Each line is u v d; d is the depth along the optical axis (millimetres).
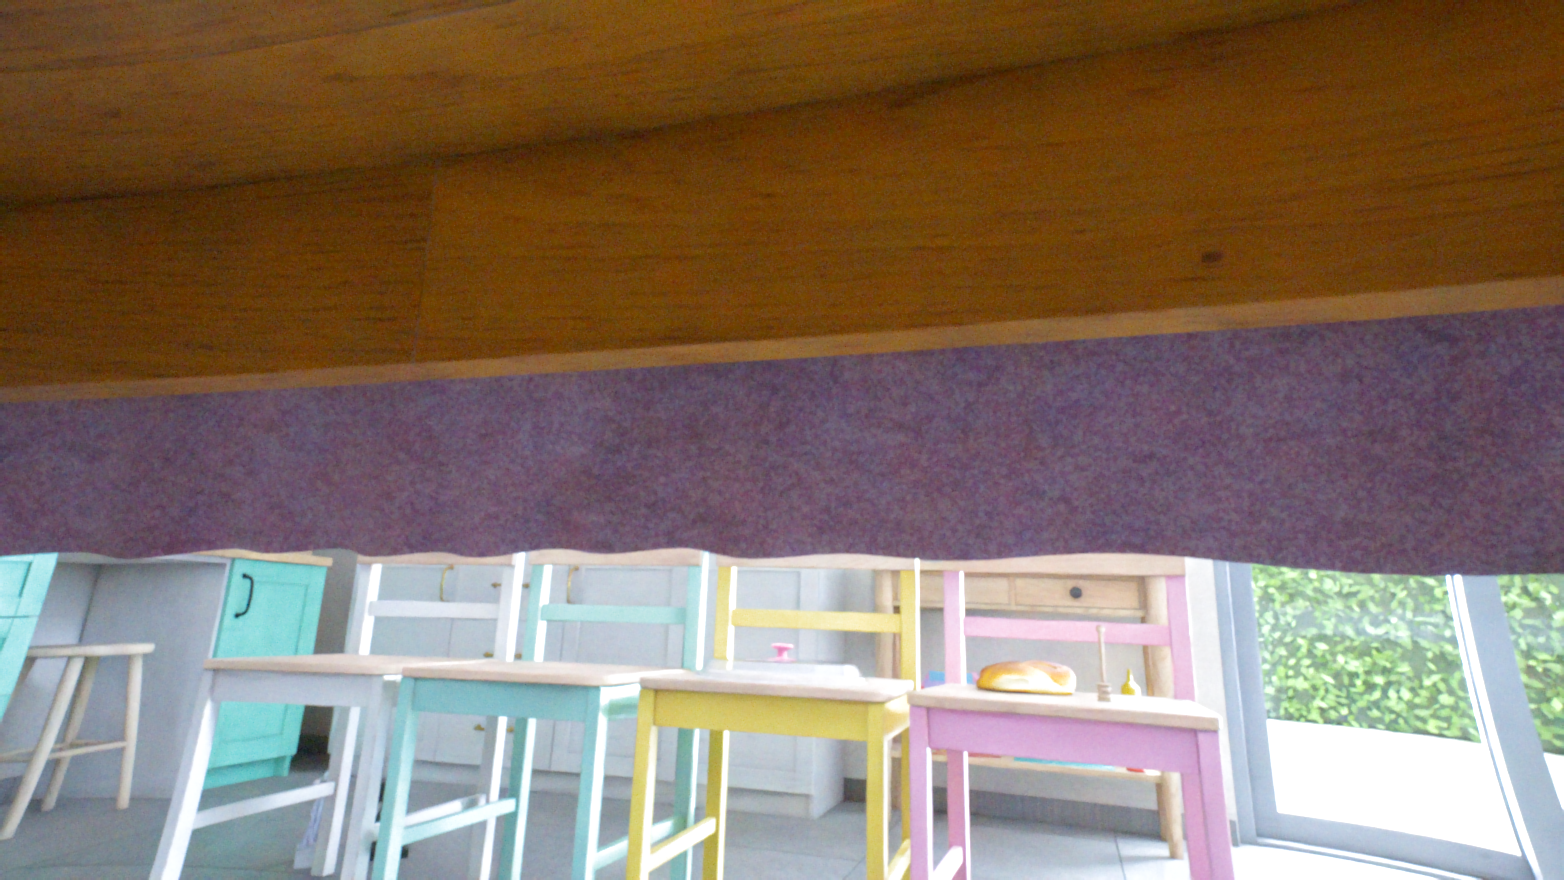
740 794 2739
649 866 1420
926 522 350
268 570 3082
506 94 326
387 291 365
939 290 291
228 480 476
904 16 278
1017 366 354
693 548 390
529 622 1934
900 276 297
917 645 1687
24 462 515
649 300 326
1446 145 256
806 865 2137
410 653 3189
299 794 1904
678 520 395
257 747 3035
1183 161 276
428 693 1559
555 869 2029
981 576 2750
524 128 348
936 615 3033
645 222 334
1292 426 316
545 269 343
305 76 323
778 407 378
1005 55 295
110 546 481
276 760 3173
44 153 393
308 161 382
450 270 357
